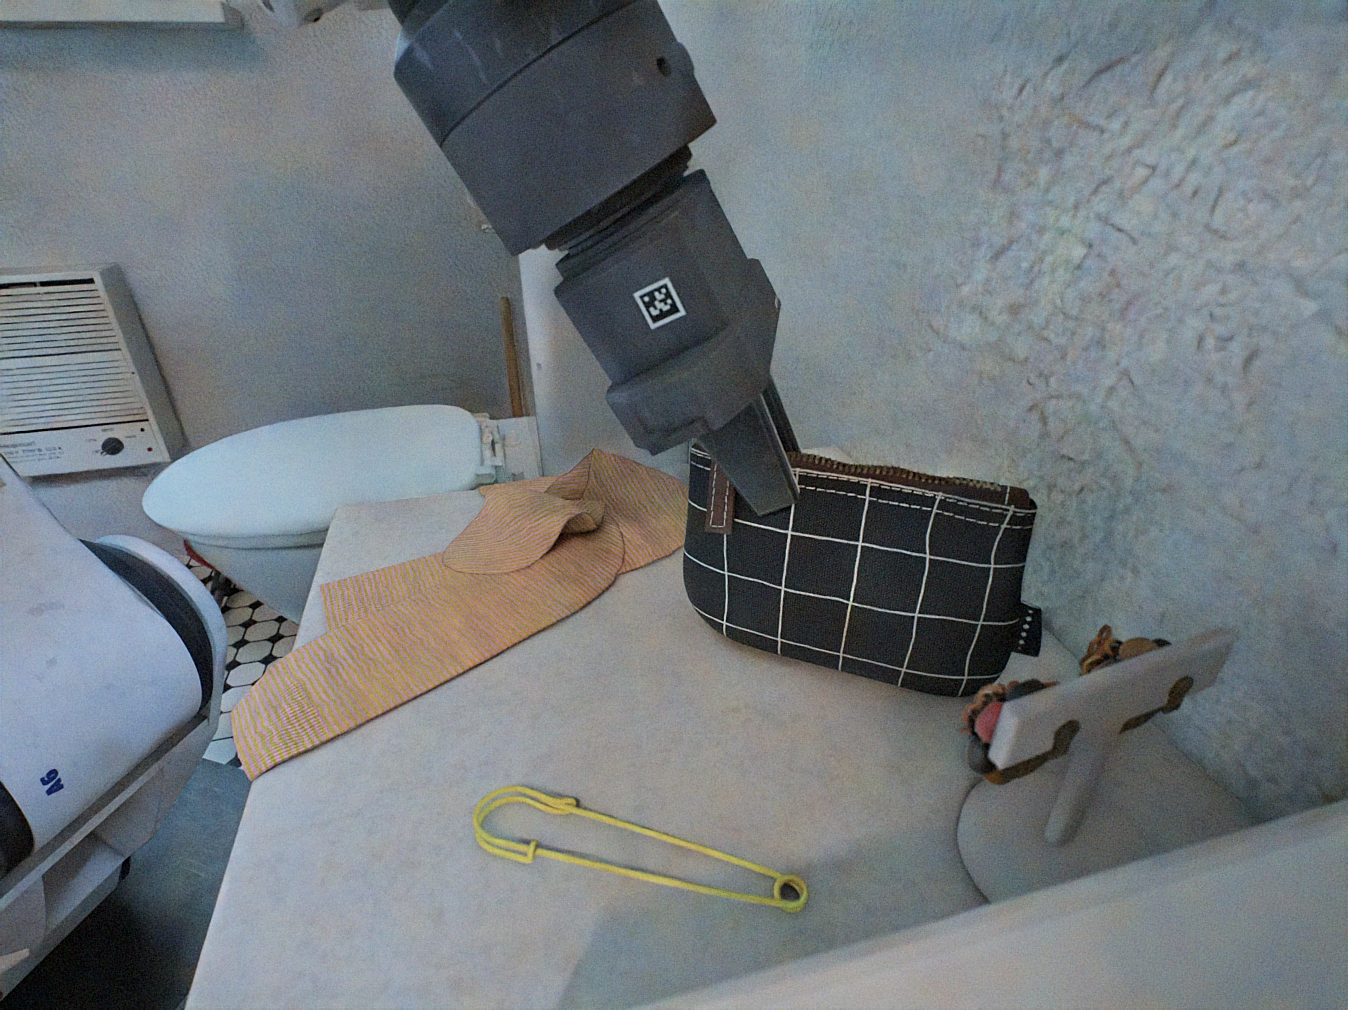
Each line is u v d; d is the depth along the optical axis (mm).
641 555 410
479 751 291
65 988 627
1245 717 264
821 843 253
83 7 1013
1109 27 282
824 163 520
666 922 229
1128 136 280
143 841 557
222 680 496
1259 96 232
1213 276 255
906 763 284
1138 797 268
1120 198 287
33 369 1244
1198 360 264
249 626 1336
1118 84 281
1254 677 259
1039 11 314
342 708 309
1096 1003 121
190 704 436
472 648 343
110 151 1193
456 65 206
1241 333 248
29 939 451
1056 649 342
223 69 1179
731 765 284
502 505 426
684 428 239
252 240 1306
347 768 284
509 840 255
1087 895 138
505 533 421
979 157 363
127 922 679
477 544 420
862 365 505
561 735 298
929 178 404
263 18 1161
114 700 384
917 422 448
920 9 392
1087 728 203
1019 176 338
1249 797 267
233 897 237
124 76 1151
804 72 531
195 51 1159
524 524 414
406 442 1019
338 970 217
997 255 360
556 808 264
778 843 253
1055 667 331
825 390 567
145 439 1339
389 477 924
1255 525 252
